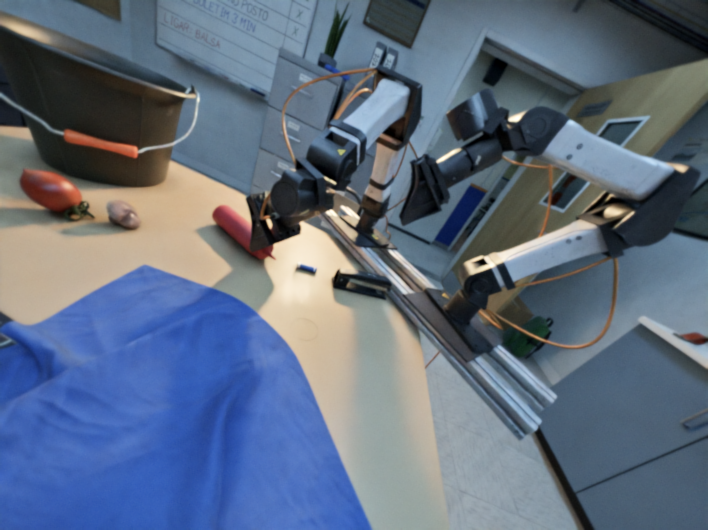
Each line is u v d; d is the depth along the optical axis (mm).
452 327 549
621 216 408
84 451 210
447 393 1482
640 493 978
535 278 2702
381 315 557
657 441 993
